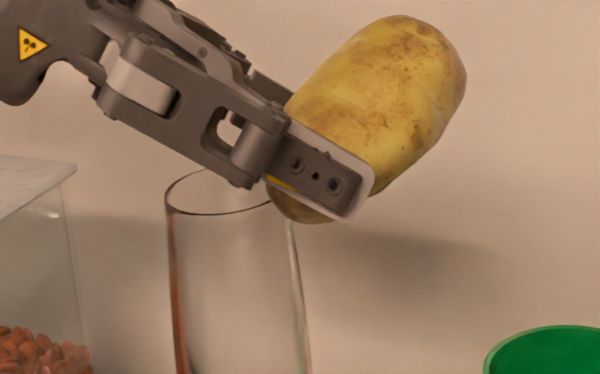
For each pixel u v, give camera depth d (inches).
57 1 18.12
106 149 33.59
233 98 17.72
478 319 30.54
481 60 28.43
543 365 27.82
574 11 27.21
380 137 20.10
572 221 28.74
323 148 19.21
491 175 29.21
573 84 27.72
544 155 28.52
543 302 29.67
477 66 28.52
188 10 31.20
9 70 18.47
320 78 20.86
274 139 18.07
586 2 27.04
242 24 30.69
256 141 17.97
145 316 34.83
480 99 28.74
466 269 30.25
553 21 27.47
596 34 27.16
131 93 17.38
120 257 34.54
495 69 28.36
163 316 34.57
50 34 18.20
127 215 33.99
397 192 30.37
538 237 29.21
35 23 18.12
